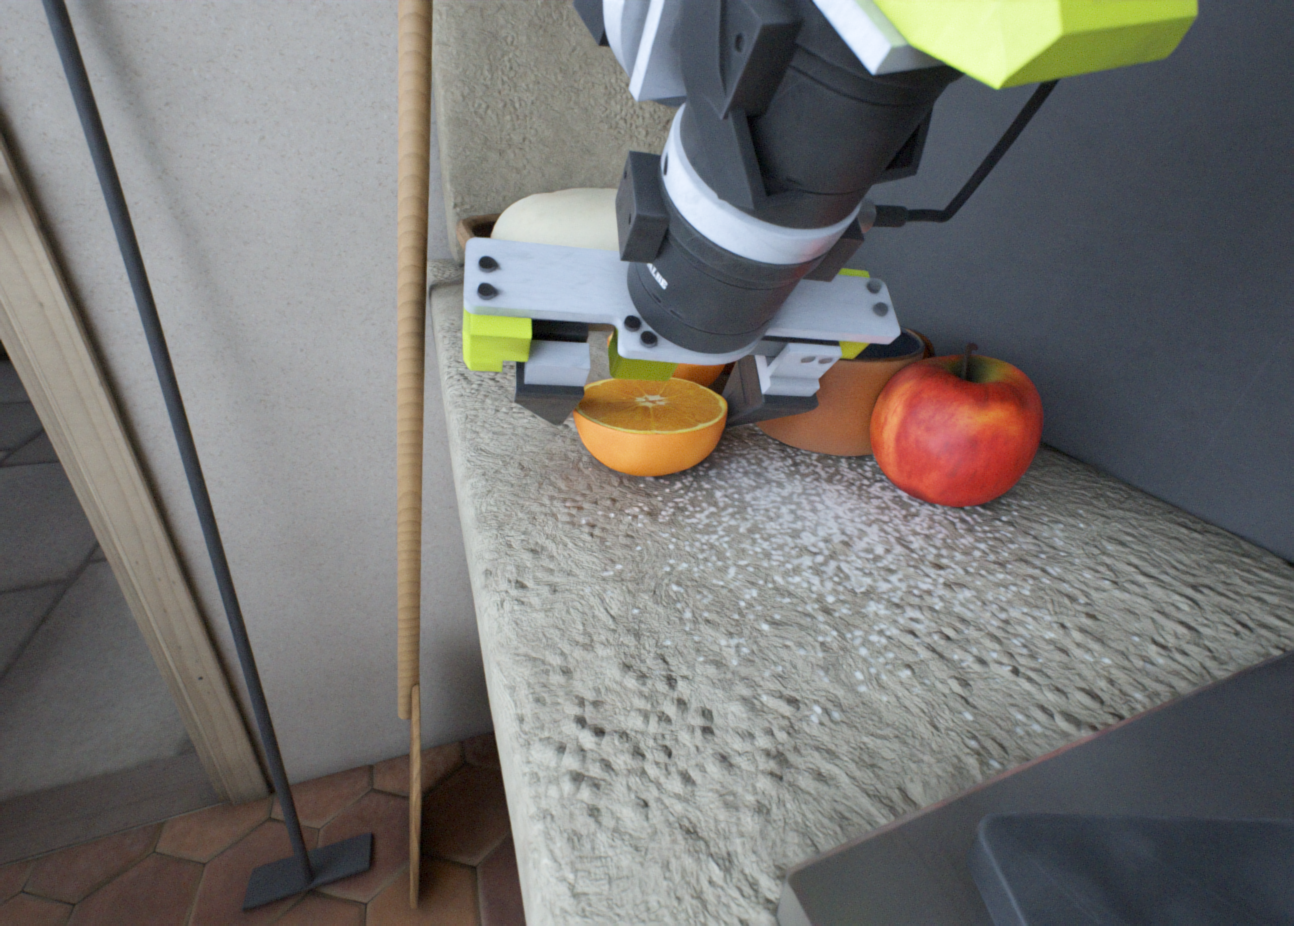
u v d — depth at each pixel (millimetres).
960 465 237
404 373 609
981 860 112
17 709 1176
